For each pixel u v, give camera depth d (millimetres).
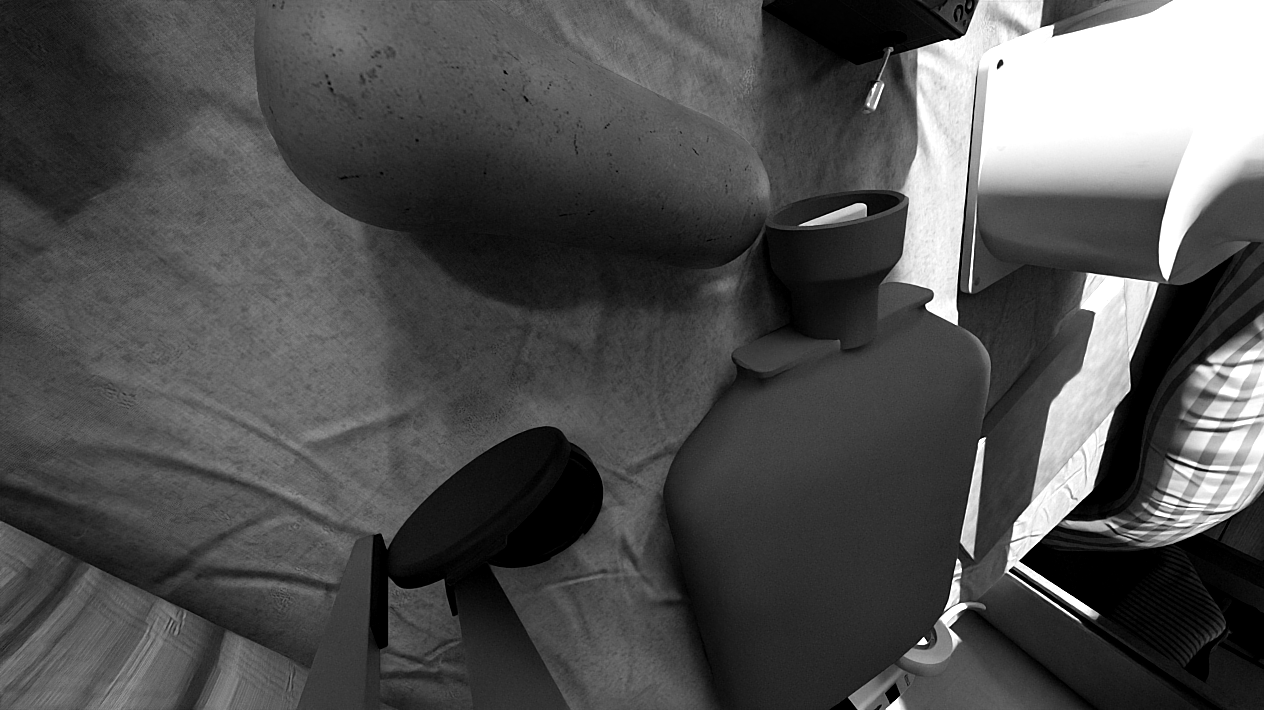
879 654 275
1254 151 159
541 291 157
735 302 195
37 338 109
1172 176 164
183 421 128
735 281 190
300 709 82
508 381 165
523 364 165
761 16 153
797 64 165
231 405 131
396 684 196
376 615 101
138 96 101
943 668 339
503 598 103
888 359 185
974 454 237
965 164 224
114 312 113
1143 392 455
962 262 250
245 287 122
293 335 131
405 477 162
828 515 193
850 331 170
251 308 125
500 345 158
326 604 168
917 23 139
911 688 1630
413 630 189
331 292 131
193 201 112
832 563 210
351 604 103
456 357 153
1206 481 422
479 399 163
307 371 136
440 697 210
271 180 116
